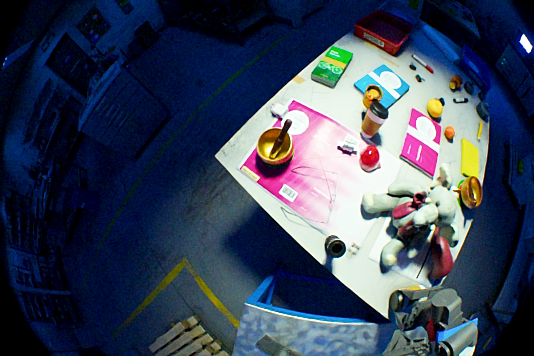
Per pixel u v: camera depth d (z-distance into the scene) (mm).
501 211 709
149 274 1343
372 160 460
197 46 2401
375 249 412
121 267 1421
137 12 2402
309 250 454
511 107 875
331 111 578
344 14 2047
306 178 521
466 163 387
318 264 1148
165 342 828
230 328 1066
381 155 495
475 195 334
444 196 255
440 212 254
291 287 1125
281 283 1149
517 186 520
